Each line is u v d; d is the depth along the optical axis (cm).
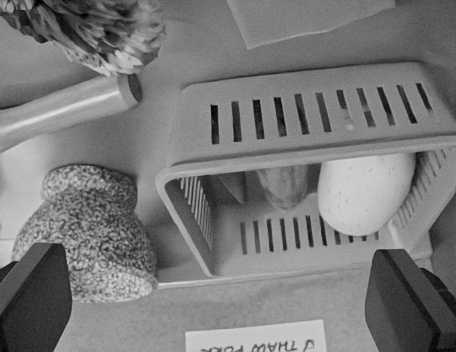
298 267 48.8
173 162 29.6
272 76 32.8
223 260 50.0
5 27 27.1
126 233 39.9
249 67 32.6
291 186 39.4
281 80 32.4
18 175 44.3
